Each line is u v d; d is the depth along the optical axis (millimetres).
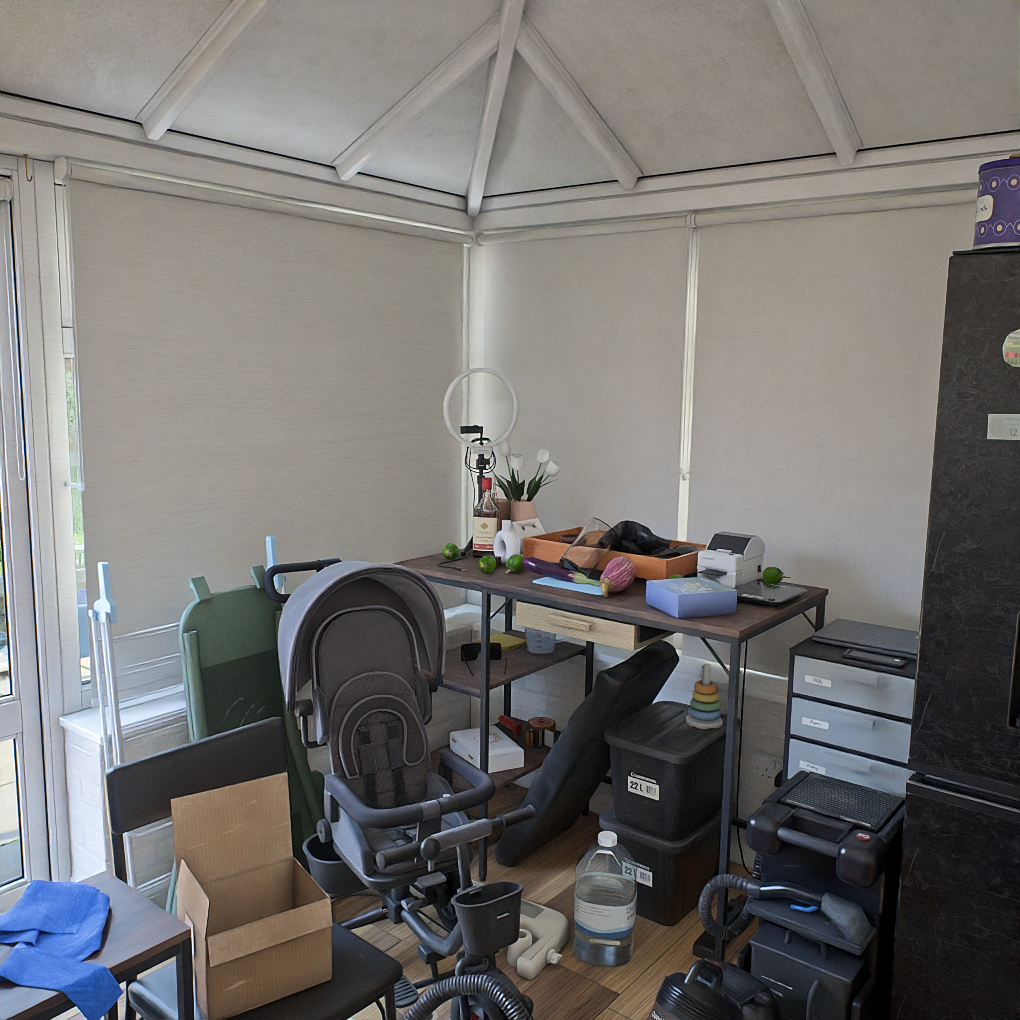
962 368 1928
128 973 1500
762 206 2992
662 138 2974
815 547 2983
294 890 1931
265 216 2952
